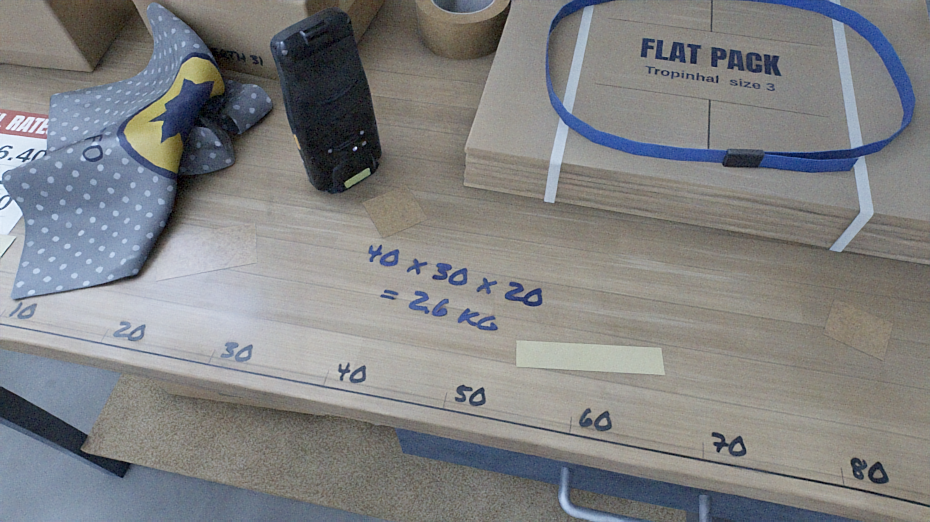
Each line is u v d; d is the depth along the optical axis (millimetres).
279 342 515
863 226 527
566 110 561
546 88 603
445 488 1134
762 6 670
